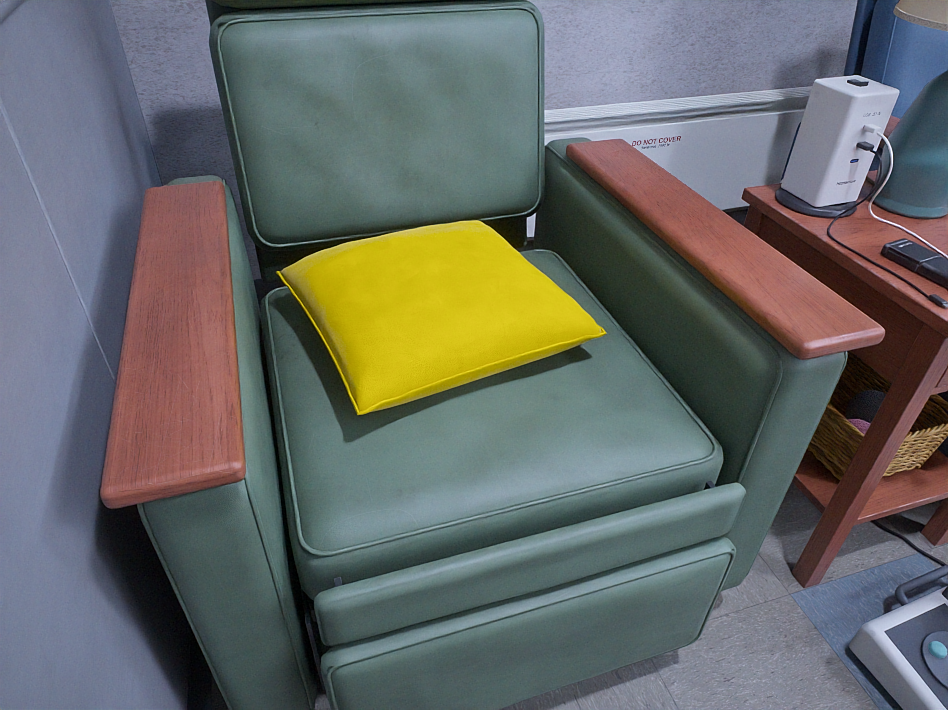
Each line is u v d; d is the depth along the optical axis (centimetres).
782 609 118.5
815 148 104.1
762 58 191.7
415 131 117.4
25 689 49.3
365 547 76.5
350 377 85.5
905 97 146.6
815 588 121.9
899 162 104.6
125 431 62.8
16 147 68.0
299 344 103.7
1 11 70.7
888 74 144.8
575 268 128.0
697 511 82.6
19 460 55.4
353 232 123.0
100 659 64.9
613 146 123.4
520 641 84.1
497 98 119.2
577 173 122.4
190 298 80.9
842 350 77.7
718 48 185.6
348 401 93.4
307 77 108.3
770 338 81.8
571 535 78.2
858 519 113.6
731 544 90.0
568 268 126.0
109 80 121.3
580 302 113.6
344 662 76.2
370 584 72.5
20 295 62.1
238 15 104.1
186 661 98.0
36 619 53.1
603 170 114.4
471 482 81.9
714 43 184.3
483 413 90.7
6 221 62.1
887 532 132.1
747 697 106.2
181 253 89.5
